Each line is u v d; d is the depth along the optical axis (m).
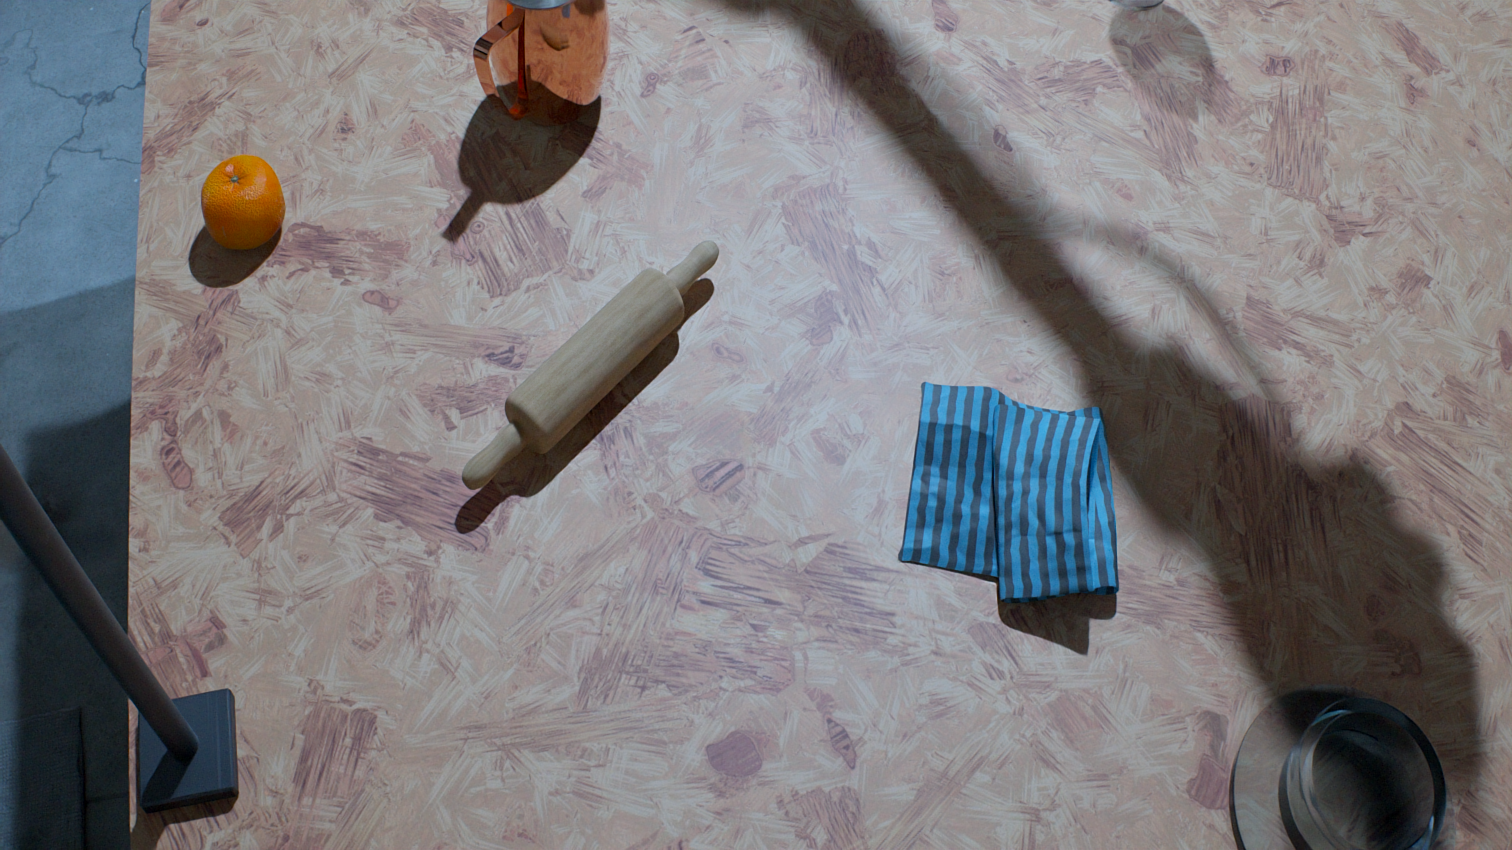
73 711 1.596
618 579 0.881
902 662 0.860
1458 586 0.899
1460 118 1.124
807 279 1.005
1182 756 0.834
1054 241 1.032
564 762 0.819
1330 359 0.989
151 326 0.964
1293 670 0.865
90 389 1.835
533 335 0.971
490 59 1.041
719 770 0.821
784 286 1.001
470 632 0.858
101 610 0.665
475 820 0.799
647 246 1.014
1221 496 0.927
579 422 0.937
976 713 0.845
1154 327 0.996
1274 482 0.935
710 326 0.981
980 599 0.883
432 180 1.039
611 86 1.093
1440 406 0.972
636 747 0.826
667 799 0.811
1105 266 1.022
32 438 1.793
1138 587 0.891
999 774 0.826
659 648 0.858
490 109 1.077
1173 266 1.025
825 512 0.910
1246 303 1.011
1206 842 0.807
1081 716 0.846
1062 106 1.103
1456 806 0.821
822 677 0.853
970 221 1.038
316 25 1.120
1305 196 1.068
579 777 0.815
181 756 0.789
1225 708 0.851
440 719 0.829
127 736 1.594
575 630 0.862
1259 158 1.085
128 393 1.835
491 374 0.954
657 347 0.970
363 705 0.831
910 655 0.862
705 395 0.952
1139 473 0.934
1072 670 0.861
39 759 1.568
